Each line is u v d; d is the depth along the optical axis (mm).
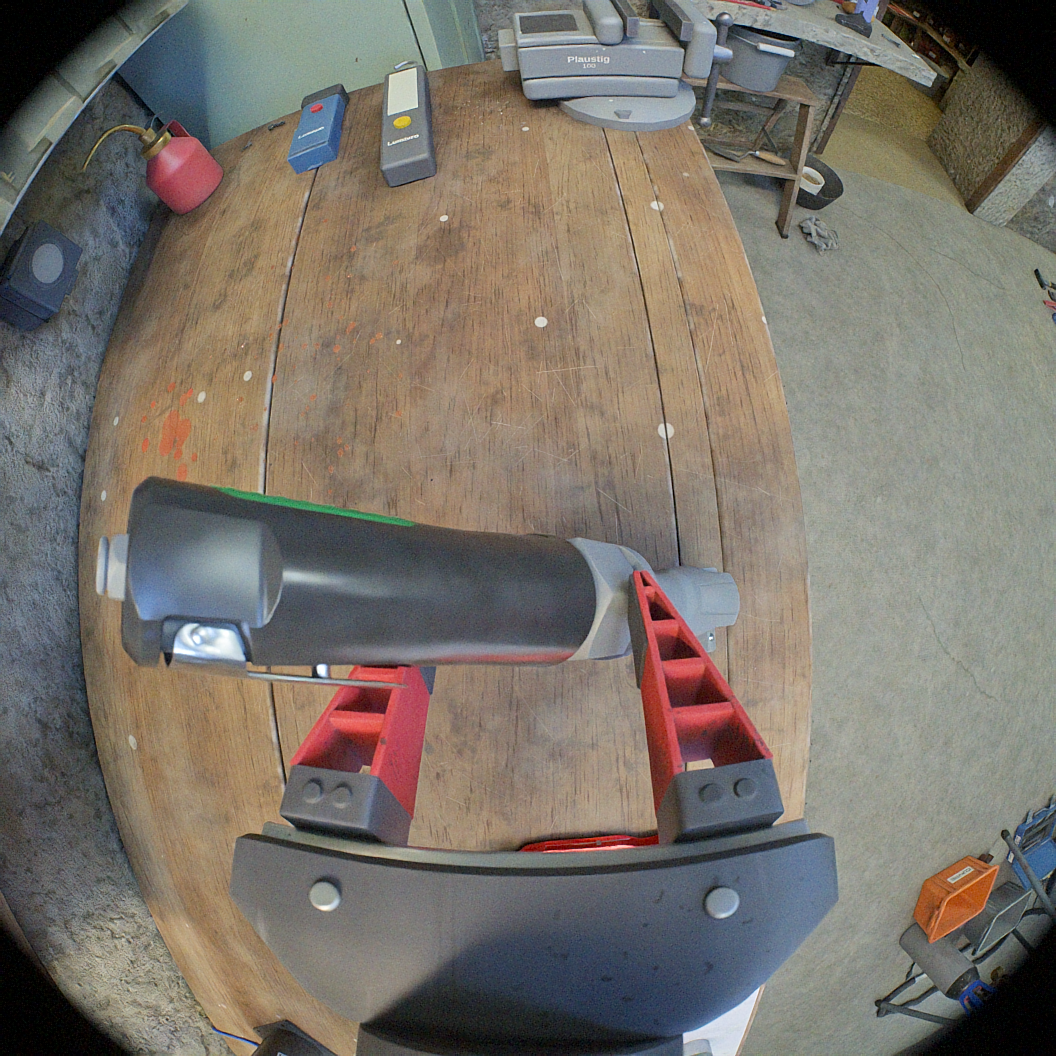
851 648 1071
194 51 248
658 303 310
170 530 59
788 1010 895
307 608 73
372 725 99
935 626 1042
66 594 330
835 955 918
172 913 290
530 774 283
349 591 79
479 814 282
